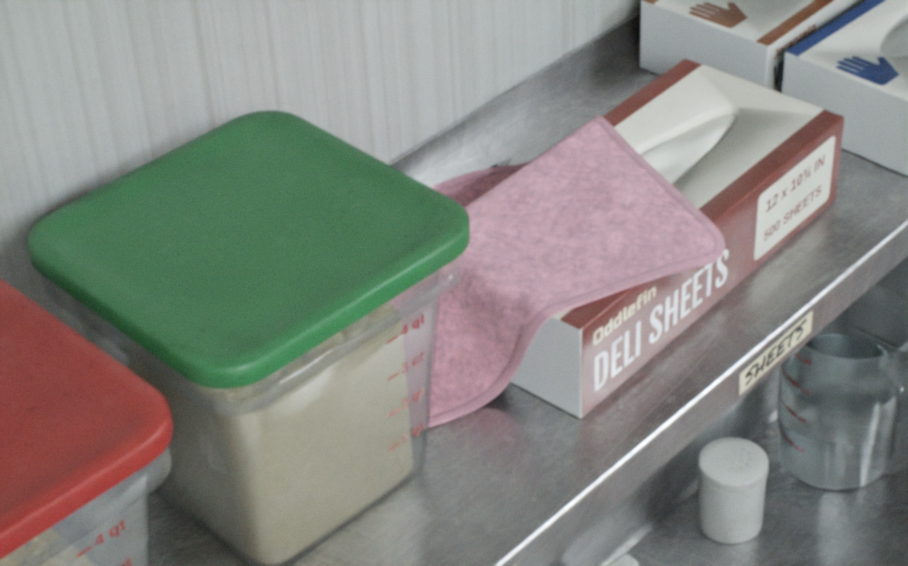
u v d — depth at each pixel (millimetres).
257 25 1133
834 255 1225
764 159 1193
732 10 1385
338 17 1188
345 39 1203
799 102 1251
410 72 1270
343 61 1210
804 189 1227
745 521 1746
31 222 1056
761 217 1190
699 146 1211
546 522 1027
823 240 1240
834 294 1205
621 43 1456
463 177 1298
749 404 1857
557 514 1032
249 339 877
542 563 1039
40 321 893
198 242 946
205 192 985
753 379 1158
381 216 959
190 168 1006
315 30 1176
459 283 1105
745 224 1174
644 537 1776
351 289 904
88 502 803
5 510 783
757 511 1748
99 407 839
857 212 1266
